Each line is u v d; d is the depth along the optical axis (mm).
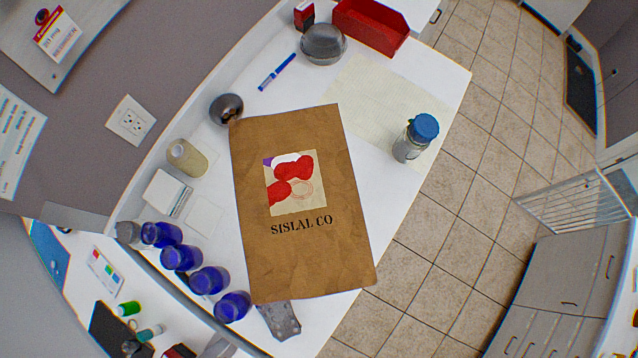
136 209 567
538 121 1658
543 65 1795
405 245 1473
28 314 174
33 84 206
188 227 584
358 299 1409
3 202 211
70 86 278
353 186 602
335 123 636
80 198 402
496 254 1450
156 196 541
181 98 551
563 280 955
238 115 642
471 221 1498
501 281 1411
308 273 562
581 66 1784
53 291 264
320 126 635
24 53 158
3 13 89
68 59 240
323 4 731
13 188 229
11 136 198
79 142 349
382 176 610
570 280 902
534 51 1829
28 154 245
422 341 1346
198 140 630
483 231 1484
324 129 633
